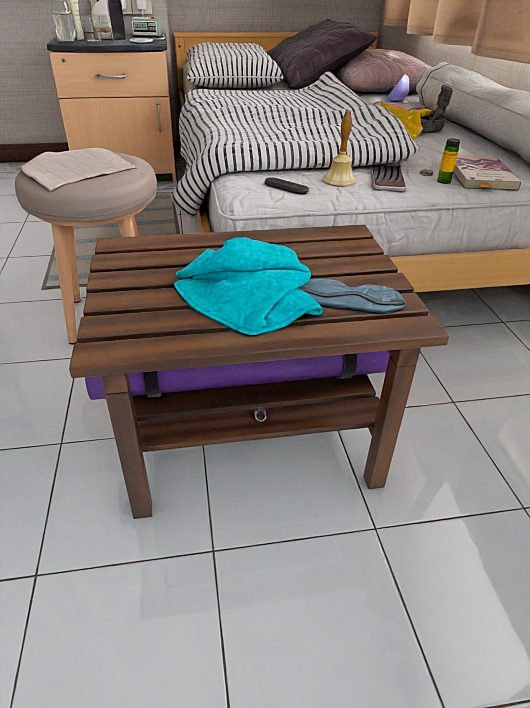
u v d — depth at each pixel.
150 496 0.960
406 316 0.839
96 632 0.796
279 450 1.094
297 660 0.769
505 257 1.264
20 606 0.825
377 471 0.985
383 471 0.988
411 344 0.783
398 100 1.954
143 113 2.149
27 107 2.421
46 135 2.507
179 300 0.850
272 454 1.085
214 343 0.758
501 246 1.280
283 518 0.962
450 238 1.239
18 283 1.623
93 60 2.005
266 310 0.776
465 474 1.052
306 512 0.974
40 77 2.356
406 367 0.828
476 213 1.210
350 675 0.754
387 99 2.006
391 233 1.205
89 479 1.026
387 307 0.830
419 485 1.028
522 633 0.805
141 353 0.736
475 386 1.270
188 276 0.888
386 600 0.843
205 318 0.809
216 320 0.802
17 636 0.789
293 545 0.919
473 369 1.322
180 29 2.603
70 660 0.764
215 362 0.742
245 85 2.061
